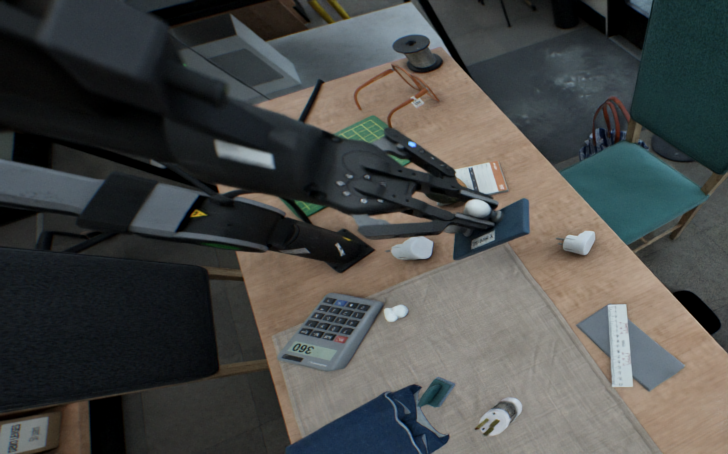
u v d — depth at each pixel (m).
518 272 0.374
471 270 0.378
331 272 0.390
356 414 0.303
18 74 0.088
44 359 0.380
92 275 0.460
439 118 0.492
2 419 0.894
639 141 1.098
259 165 0.137
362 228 0.178
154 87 0.089
